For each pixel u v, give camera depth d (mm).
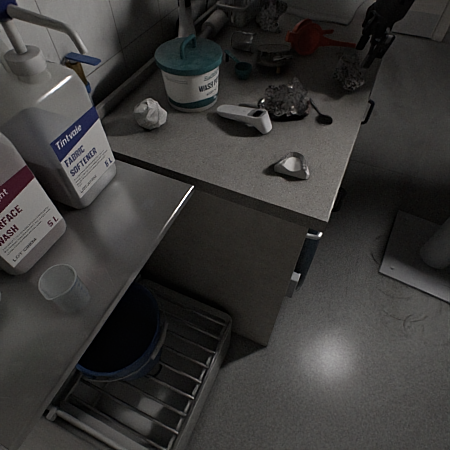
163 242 1009
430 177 1964
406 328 1423
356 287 1538
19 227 503
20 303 527
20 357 477
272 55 935
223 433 1193
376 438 1184
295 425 1208
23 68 448
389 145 2136
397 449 1165
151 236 604
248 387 1284
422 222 1745
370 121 2287
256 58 953
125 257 578
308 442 1177
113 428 985
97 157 614
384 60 2784
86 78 785
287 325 1430
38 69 459
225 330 1137
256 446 1170
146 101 741
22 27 606
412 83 2572
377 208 1822
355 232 1725
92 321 509
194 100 797
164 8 967
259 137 772
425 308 1477
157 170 730
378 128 2241
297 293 1520
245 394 1269
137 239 600
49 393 450
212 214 773
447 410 1237
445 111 2355
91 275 557
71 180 570
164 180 689
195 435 1189
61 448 647
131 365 836
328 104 851
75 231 611
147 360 939
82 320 510
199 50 774
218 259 939
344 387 1284
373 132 2215
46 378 460
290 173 692
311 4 1221
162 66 737
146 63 917
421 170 1999
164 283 1302
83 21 723
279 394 1269
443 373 1315
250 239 786
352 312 1465
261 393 1271
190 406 999
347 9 1191
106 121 809
